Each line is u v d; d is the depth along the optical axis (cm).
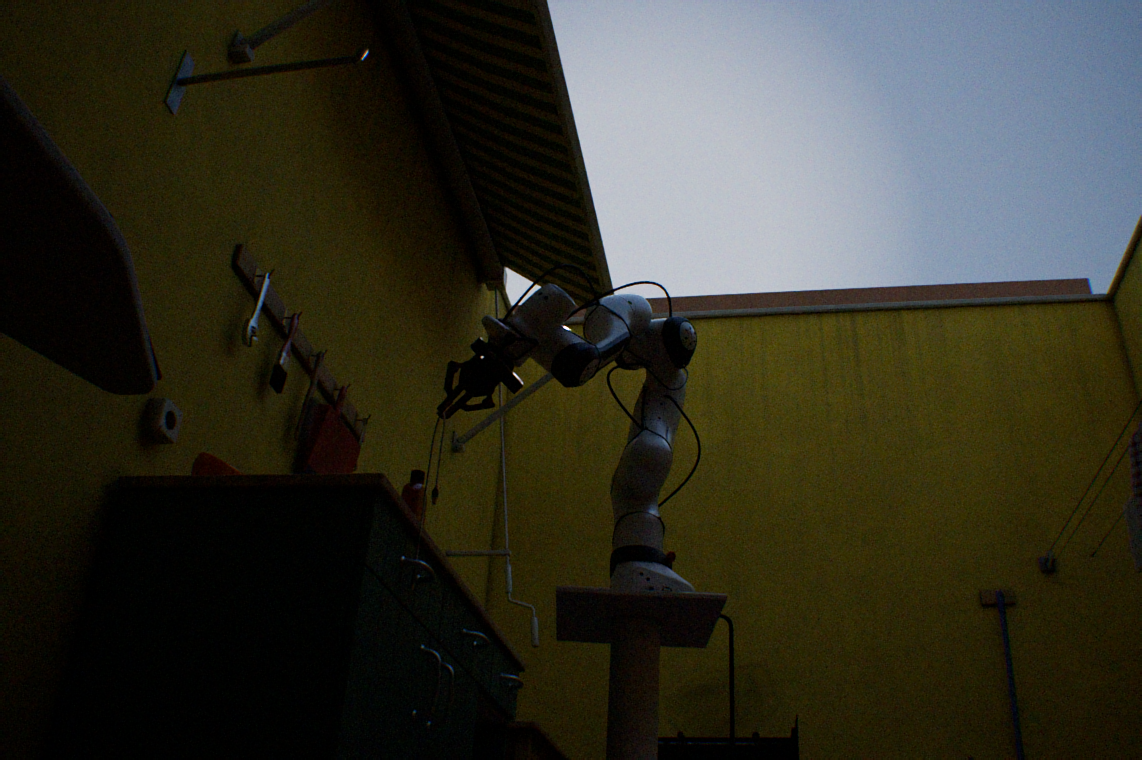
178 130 211.6
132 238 194.0
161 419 195.6
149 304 199.4
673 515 452.2
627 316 227.8
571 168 352.0
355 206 312.8
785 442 462.0
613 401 488.5
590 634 222.6
